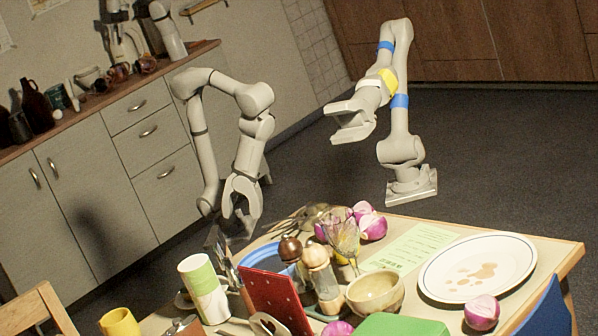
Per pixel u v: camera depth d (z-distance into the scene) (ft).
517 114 13.988
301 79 17.200
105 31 14.290
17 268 11.916
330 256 6.480
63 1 13.721
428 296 5.307
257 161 6.599
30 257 12.051
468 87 15.969
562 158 11.860
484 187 11.947
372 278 5.547
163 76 13.398
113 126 12.862
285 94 16.954
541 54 13.810
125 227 13.095
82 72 13.766
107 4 13.186
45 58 13.590
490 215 11.116
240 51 16.178
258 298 5.623
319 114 17.516
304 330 5.412
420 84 16.989
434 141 14.206
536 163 12.031
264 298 5.565
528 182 11.579
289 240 5.719
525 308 4.922
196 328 5.617
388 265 6.019
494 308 4.781
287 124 17.033
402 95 7.021
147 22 14.047
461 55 15.250
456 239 6.018
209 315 6.043
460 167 12.872
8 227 11.800
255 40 16.392
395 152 6.843
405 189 6.903
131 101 13.042
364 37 17.016
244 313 6.107
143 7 13.938
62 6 13.721
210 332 6.010
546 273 5.169
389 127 15.593
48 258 12.247
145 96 13.200
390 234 6.465
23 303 6.056
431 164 13.372
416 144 6.796
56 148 12.253
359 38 17.146
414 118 15.568
